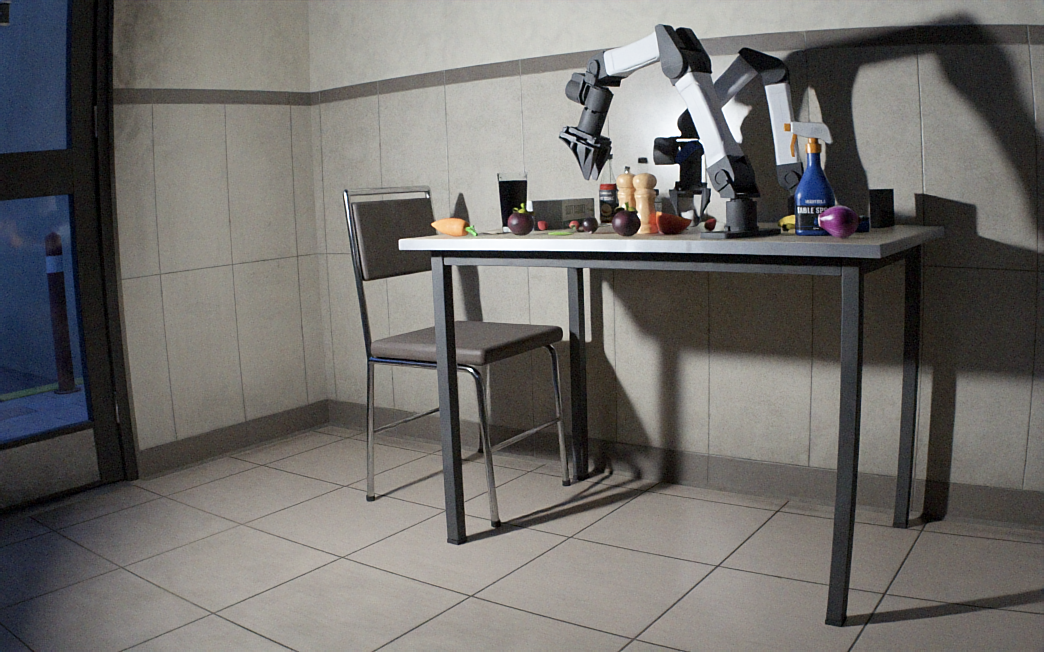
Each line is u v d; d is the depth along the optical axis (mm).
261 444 3193
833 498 2362
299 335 3324
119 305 2719
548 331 2548
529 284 2837
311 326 3370
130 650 1662
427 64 2940
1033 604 1645
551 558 2138
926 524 2163
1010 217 1983
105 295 2682
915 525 2165
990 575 1818
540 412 2886
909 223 2140
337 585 2011
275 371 3238
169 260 2836
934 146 2069
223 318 3034
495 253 2042
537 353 2858
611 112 2581
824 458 2363
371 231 2518
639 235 1901
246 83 3031
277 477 2824
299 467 2928
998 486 2086
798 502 2411
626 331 2663
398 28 2990
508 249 1952
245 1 2985
